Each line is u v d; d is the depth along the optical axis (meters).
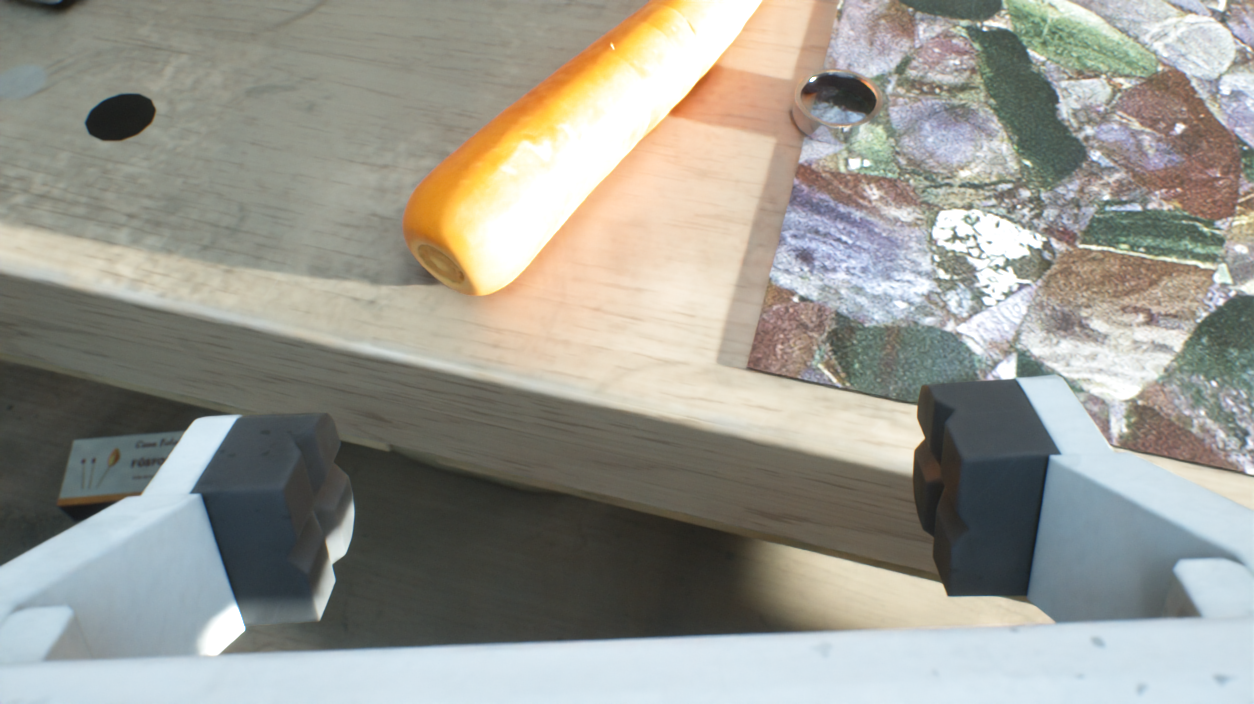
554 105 0.245
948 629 0.070
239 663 0.071
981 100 0.281
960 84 0.285
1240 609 0.079
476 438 0.264
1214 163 0.266
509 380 0.237
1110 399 0.227
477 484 0.933
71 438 0.970
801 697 0.064
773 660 0.068
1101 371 0.231
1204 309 0.240
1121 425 0.223
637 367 0.236
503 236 0.229
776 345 0.237
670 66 0.262
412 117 0.284
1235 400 0.226
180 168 0.276
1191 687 0.063
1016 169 0.266
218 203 0.268
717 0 0.276
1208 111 0.276
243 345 0.257
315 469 0.115
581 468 0.261
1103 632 0.068
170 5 0.315
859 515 0.242
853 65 0.290
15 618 0.087
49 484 0.943
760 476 0.240
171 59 0.301
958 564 0.107
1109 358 0.233
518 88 0.290
